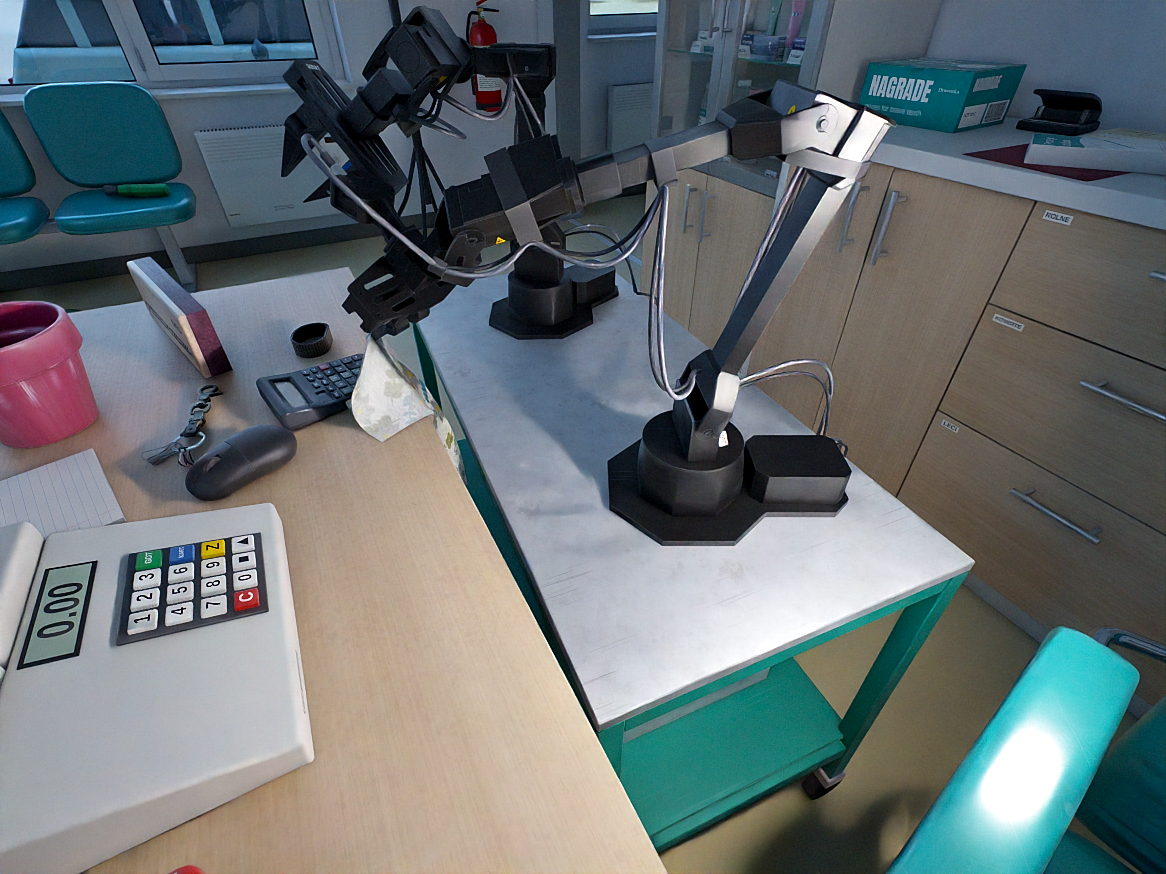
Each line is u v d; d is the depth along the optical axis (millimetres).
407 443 659
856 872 958
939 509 1335
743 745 903
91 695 370
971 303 1139
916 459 1350
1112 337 960
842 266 1377
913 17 1416
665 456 672
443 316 1151
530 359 1014
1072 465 1066
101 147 2589
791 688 975
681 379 696
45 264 2837
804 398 1611
